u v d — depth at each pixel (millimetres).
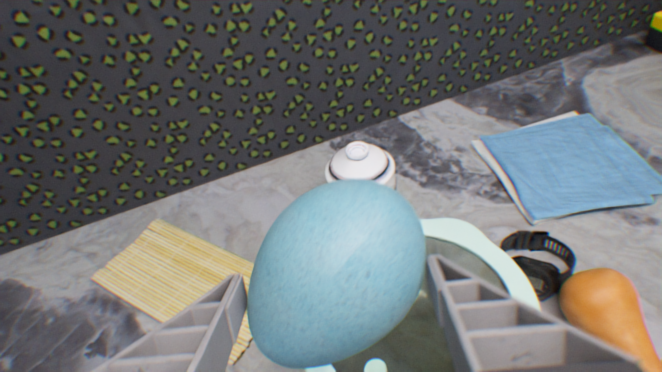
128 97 607
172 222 680
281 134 719
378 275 153
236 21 593
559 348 129
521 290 405
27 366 548
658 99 700
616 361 112
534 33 758
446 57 731
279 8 600
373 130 756
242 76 641
